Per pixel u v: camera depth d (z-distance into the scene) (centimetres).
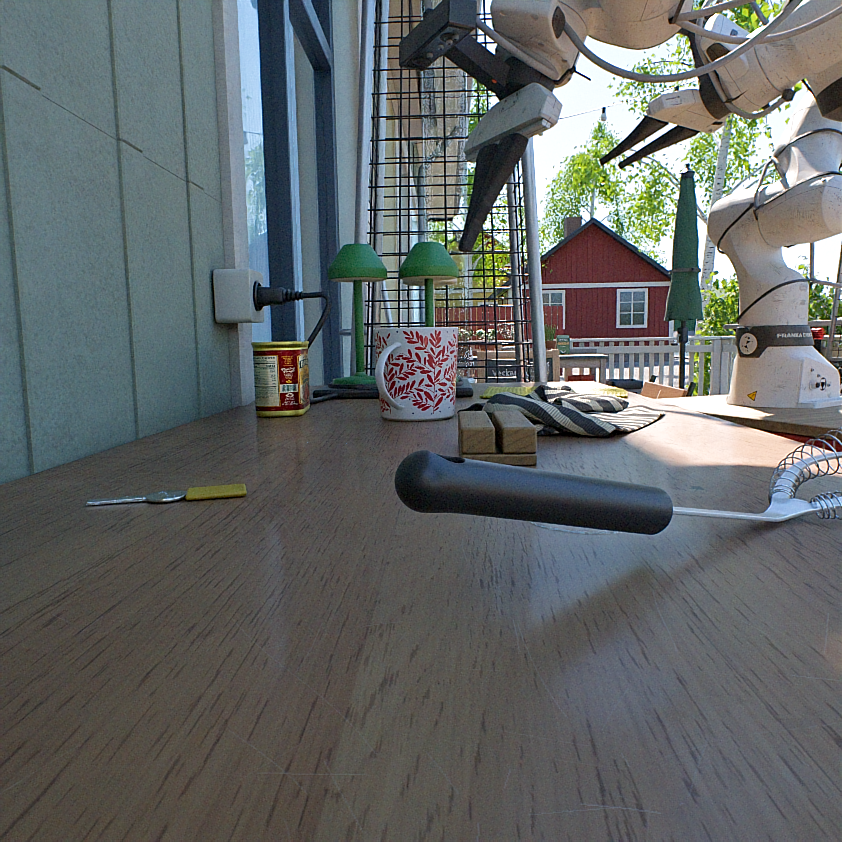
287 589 24.0
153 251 68.1
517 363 176.6
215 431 66.5
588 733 15.0
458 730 15.2
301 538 30.1
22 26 46.5
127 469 47.3
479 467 22.5
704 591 23.1
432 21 67.5
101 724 15.7
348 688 17.1
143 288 64.7
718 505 34.5
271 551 28.3
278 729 15.4
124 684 17.5
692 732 14.9
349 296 247.8
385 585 24.2
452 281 111.1
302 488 40.2
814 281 120.9
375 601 22.7
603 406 71.8
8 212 45.4
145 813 12.7
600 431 57.4
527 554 27.3
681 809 12.5
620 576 24.7
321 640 19.9
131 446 57.8
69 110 53.1
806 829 12.0
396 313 423.2
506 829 12.1
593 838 11.9
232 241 90.0
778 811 12.4
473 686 17.1
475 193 75.3
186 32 76.4
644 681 17.2
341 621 21.2
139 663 18.6
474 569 25.7
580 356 630.9
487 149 75.9
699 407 123.4
